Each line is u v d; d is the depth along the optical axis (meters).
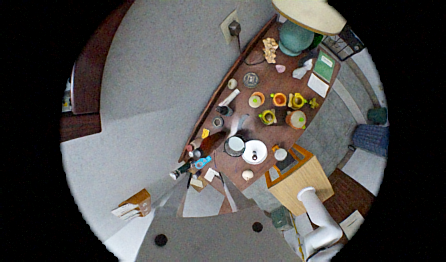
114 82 0.073
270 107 0.342
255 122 0.374
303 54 0.240
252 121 0.377
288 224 0.768
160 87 0.163
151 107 0.174
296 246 0.455
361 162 0.385
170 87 0.187
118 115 0.107
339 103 0.655
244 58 0.321
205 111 0.392
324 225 0.126
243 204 0.059
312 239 0.119
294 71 0.260
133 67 0.087
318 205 0.217
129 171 0.196
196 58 0.184
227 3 0.095
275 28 0.246
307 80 0.264
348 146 0.641
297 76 0.266
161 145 0.298
